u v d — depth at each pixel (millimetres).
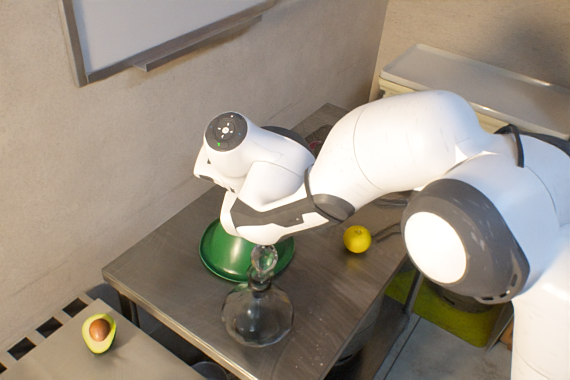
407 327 2189
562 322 425
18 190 1010
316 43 1808
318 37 1802
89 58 1011
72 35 952
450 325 2258
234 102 1524
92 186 1174
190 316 1085
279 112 1785
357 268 1225
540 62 1967
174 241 1255
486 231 413
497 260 415
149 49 1130
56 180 1079
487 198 425
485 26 2020
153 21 1112
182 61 1259
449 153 495
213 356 1045
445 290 2295
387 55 2331
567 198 461
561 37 1883
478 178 446
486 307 2307
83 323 1132
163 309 1094
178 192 1470
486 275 421
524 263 424
